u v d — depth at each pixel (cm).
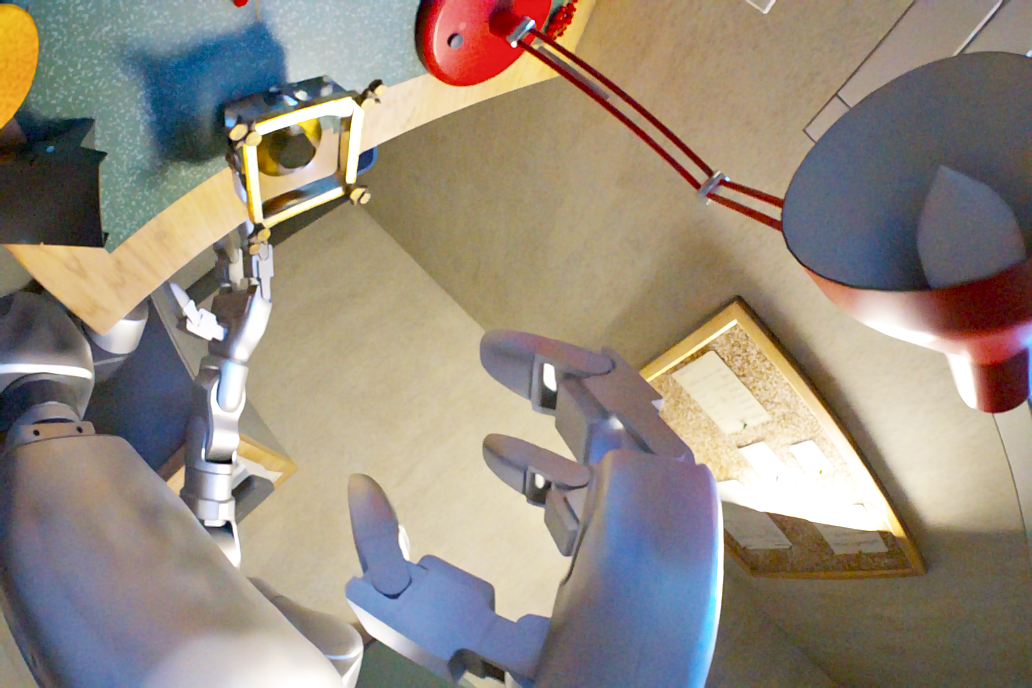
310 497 98.6
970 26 11.1
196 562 20.5
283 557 90.9
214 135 21.9
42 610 8.2
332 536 96.5
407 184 102.8
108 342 28.5
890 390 43.9
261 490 66.0
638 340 80.5
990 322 5.1
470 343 125.2
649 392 13.2
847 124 12.4
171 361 57.4
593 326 88.1
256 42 18.4
